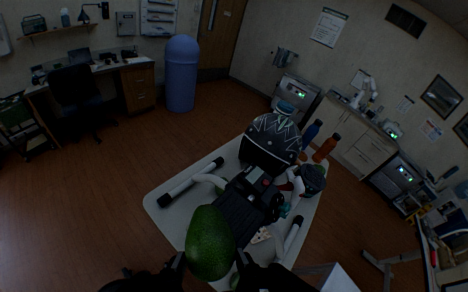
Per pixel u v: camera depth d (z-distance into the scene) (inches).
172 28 66.27
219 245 4.62
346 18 57.39
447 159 44.73
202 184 20.73
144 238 34.26
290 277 3.12
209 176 16.03
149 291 2.89
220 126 79.39
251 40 105.17
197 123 76.20
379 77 62.07
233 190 9.13
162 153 56.86
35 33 19.08
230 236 5.22
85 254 24.83
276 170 21.46
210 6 71.40
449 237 40.29
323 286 16.76
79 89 33.47
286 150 17.98
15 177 25.14
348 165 84.17
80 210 31.69
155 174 49.55
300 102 87.75
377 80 63.70
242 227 7.51
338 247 45.37
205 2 67.08
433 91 41.37
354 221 56.06
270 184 11.74
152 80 61.28
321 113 80.76
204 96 99.76
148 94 64.50
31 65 25.13
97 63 43.21
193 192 19.47
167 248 34.49
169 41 53.11
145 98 64.53
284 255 14.84
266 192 11.08
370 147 67.94
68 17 25.50
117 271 25.73
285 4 74.18
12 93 22.76
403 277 35.72
